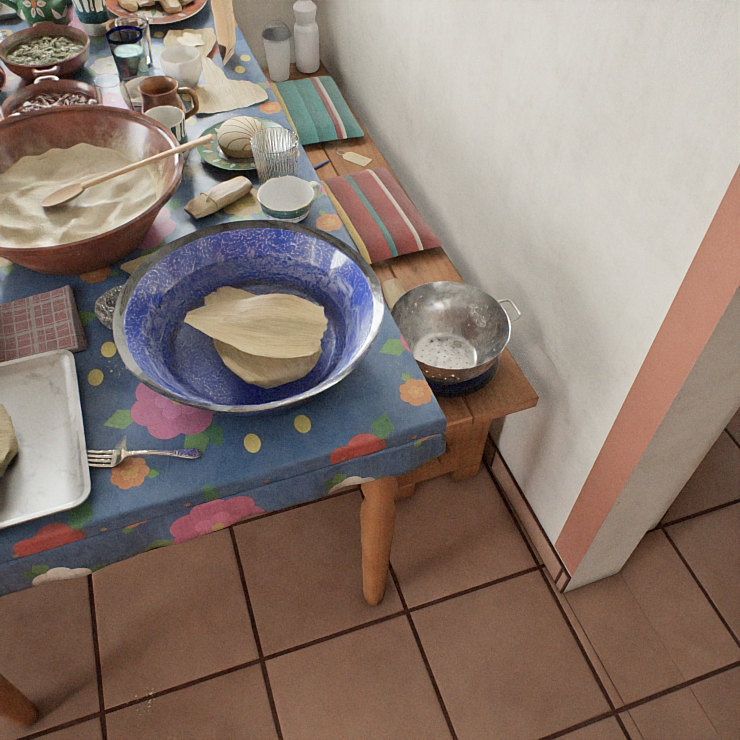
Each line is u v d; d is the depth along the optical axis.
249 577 1.659
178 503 0.941
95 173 1.289
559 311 1.331
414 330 1.501
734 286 0.898
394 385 1.059
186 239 1.105
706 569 1.687
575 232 1.212
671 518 1.772
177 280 1.102
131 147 1.305
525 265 1.412
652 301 1.062
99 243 1.074
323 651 1.553
